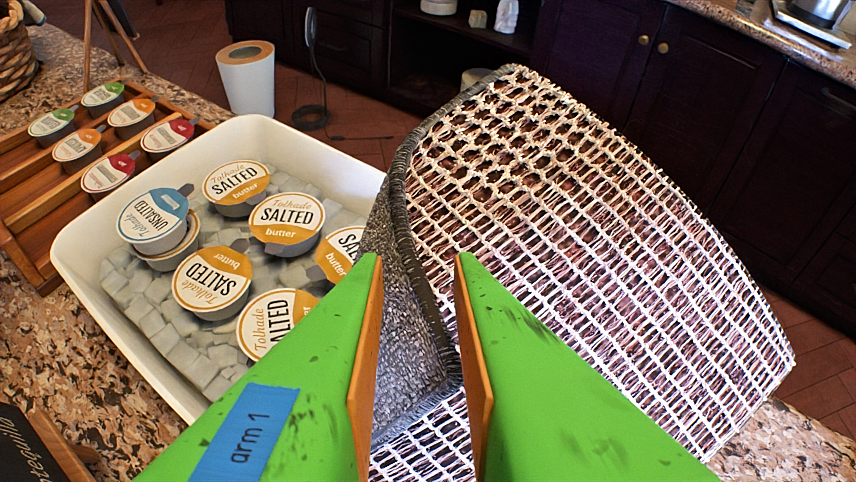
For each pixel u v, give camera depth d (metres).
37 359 0.247
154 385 0.189
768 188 1.368
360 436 0.072
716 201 1.514
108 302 0.261
